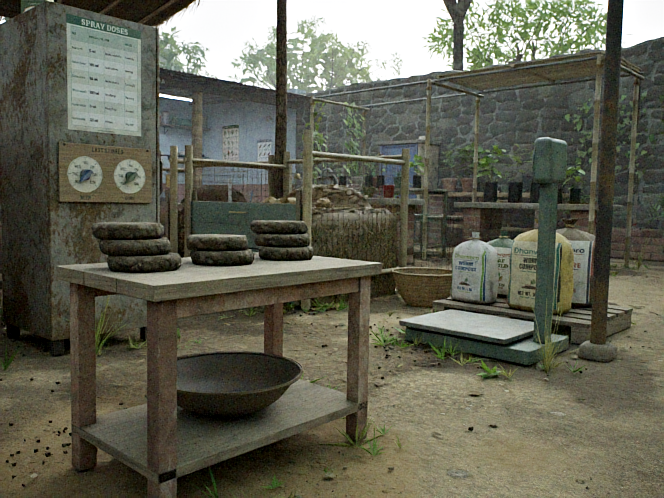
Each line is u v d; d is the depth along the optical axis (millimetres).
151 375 1113
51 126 2227
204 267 1347
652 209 7476
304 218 3339
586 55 5366
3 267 2586
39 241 2319
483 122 8968
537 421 1718
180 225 4301
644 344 2698
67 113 2266
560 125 8208
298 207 3358
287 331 2822
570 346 2632
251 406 1336
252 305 1256
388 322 3086
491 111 8876
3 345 2469
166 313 1102
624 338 2820
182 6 6007
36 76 2274
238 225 3752
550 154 2307
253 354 1620
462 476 1363
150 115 2515
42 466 1364
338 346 2564
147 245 1246
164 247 1273
